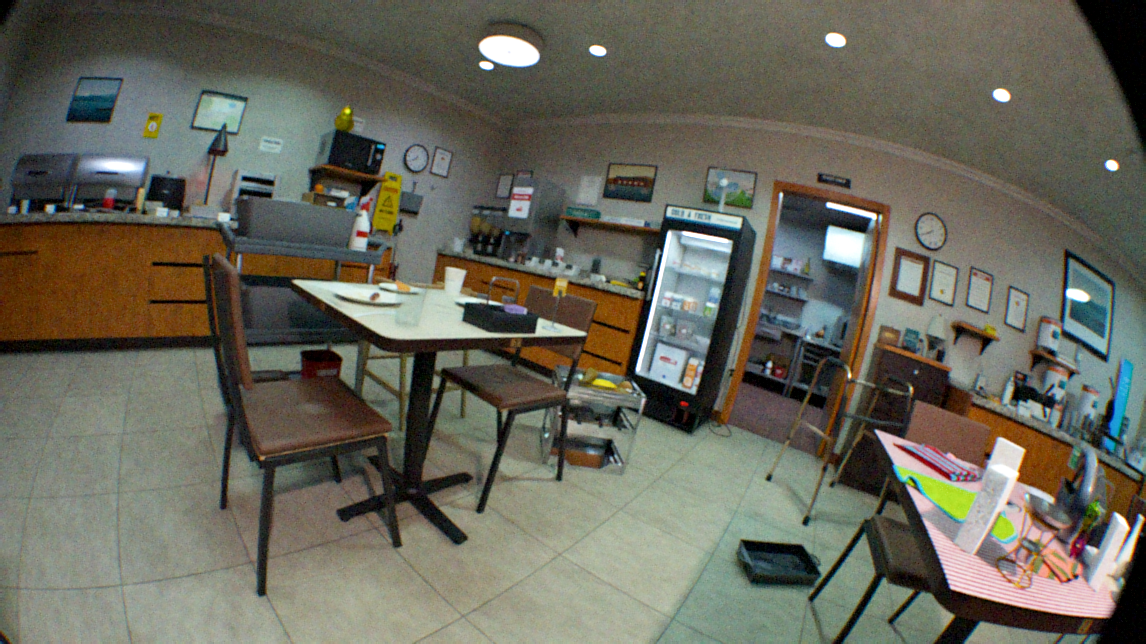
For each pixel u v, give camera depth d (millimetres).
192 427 1283
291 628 668
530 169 4345
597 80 2930
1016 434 1076
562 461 1749
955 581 193
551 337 1155
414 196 3829
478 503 1424
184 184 1887
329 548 1003
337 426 914
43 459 526
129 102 1379
